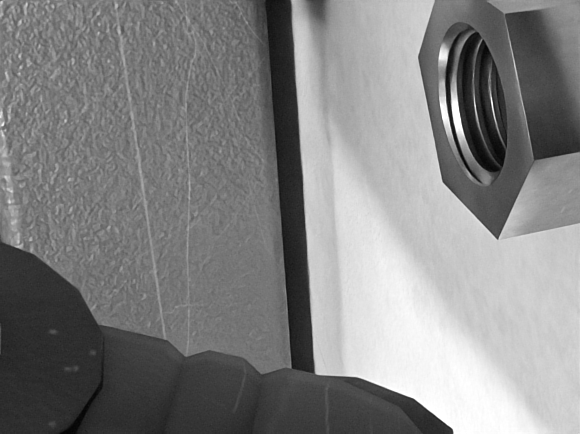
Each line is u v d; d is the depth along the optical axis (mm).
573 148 159
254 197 281
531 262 202
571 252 188
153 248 278
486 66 181
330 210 296
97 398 52
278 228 286
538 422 209
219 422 52
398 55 239
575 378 194
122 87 263
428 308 248
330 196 294
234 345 293
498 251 213
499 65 162
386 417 56
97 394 52
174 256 280
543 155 158
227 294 287
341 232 291
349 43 263
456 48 178
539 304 202
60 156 265
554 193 166
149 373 54
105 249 275
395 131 248
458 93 181
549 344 201
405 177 247
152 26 261
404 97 240
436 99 183
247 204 281
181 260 281
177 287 283
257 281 289
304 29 290
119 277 278
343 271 295
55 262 273
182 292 284
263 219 283
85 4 255
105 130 266
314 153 300
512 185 164
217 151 275
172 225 278
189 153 273
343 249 292
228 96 271
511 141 162
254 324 292
